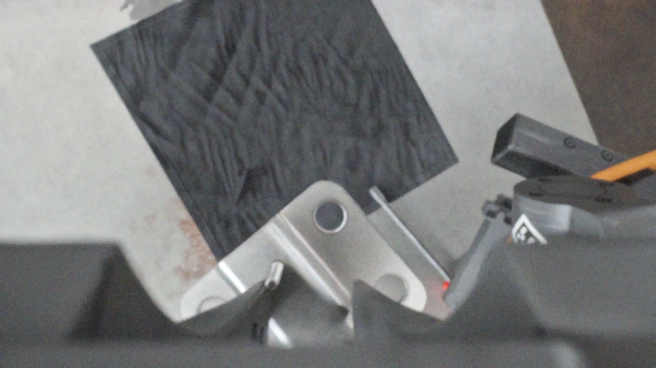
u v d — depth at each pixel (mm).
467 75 483
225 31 441
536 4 502
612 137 1498
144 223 418
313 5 457
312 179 446
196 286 173
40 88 410
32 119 407
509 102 489
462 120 478
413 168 465
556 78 500
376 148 459
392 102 465
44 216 404
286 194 440
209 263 425
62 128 411
